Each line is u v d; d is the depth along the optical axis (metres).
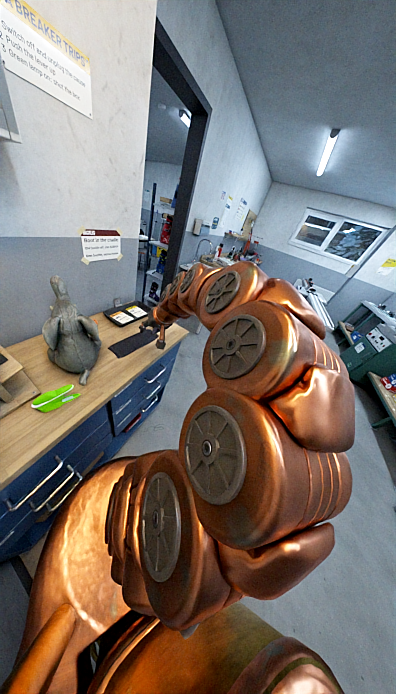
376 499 1.213
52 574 0.299
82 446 0.553
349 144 1.599
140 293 3.052
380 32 0.750
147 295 2.771
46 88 0.341
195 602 0.069
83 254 0.621
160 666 0.186
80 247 0.598
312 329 0.115
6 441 0.357
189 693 0.147
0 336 0.527
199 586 0.071
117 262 0.774
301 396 0.080
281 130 1.729
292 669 0.133
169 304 0.370
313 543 0.069
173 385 1.648
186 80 0.932
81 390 0.495
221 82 1.141
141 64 0.449
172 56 0.809
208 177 1.615
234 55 1.088
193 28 0.819
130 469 0.214
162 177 4.537
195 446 0.103
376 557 0.948
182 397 1.565
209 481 0.085
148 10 0.397
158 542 0.096
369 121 1.265
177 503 0.096
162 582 0.084
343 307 3.669
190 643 0.196
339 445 0.077
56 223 0.498
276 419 0.081
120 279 0.846
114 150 0.517
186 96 1.066
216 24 0.896
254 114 1.614
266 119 1.633
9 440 0.360
